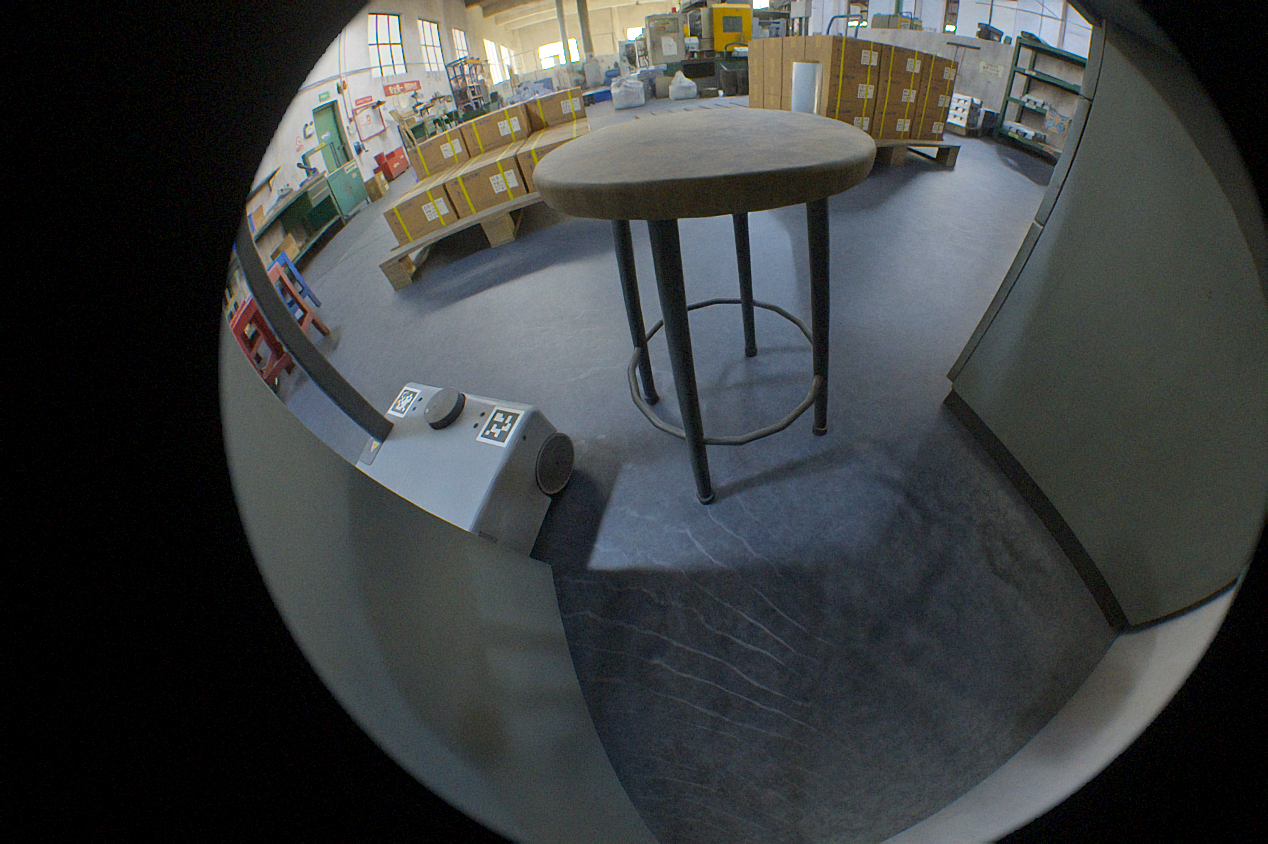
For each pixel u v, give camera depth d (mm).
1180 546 198
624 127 294
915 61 1271
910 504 489
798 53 1320
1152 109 135
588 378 668
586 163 202
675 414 609
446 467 359
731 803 219
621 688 323
